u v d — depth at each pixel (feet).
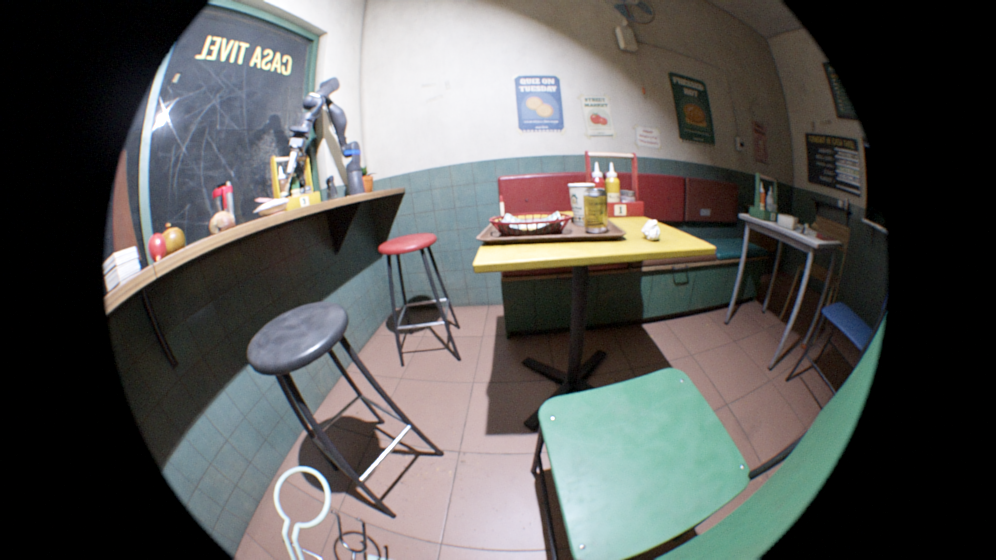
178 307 0.920
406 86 4.360
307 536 0.864
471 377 3.838
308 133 2.288
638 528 0.563
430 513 1.641
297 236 3.112
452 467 2.270
